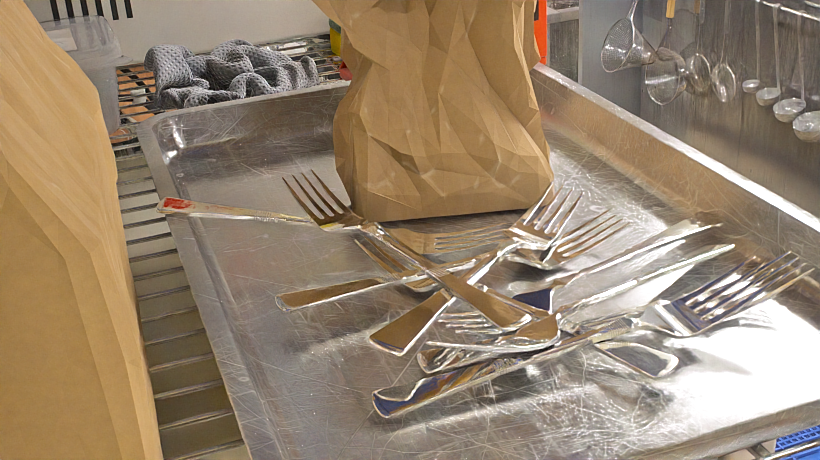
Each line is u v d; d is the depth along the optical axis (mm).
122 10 865
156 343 490
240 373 405
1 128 312
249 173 670
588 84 3637
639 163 623
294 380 448
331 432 412
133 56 884
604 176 628
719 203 552
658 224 564
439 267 483
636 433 399
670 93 3459
